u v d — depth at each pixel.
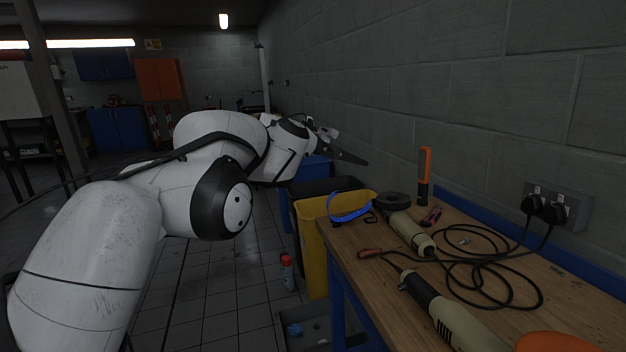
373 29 1.636
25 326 0.264
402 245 0.932
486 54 0.957
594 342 0.577
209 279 2.139
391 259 0.865
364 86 1.847
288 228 2.684
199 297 1.967
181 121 0.456
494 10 0.906
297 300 1.893
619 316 0.632
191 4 4.614
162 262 2.372
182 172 0.399
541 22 0.779
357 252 0.908
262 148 0.554
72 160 3.416
